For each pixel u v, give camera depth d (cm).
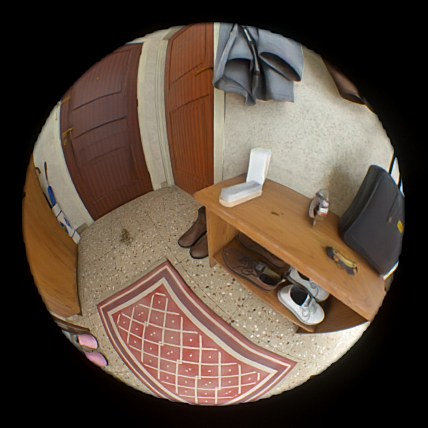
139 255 59.5
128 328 24.4
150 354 16.7
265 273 37.9
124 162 82.5
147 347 19.5
